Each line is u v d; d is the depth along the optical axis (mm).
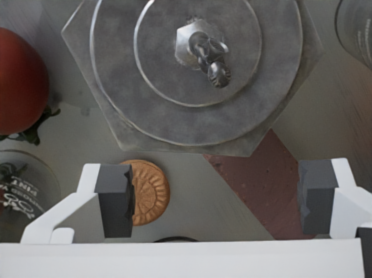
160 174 388
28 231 159
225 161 376
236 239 421
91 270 135
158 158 397
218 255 138
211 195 409
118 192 175
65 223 164
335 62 391
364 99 401
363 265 130
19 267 136
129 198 182
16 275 134
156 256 138
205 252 139
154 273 134
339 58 391
